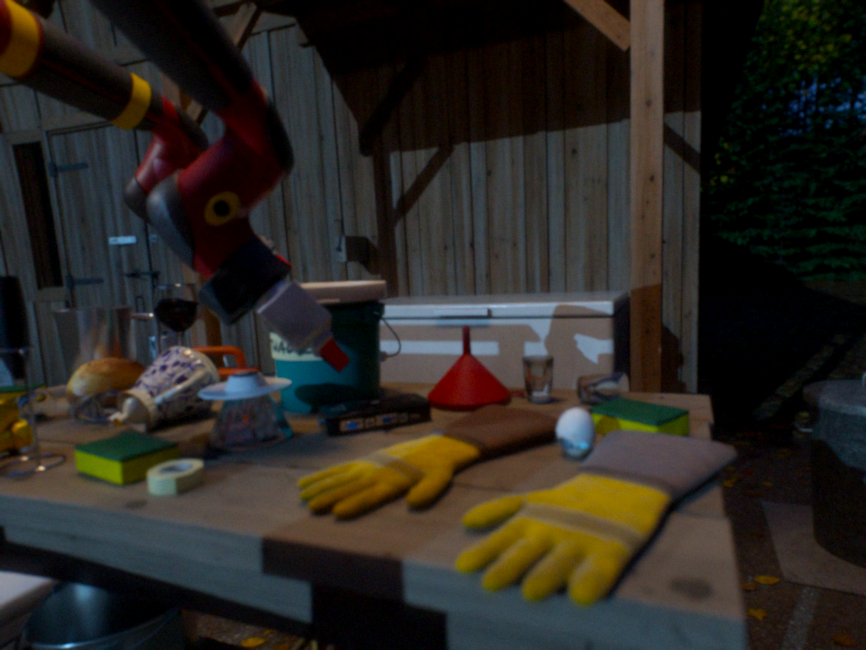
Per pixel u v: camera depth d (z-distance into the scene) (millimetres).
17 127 4267
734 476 2609
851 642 1527
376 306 920
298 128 3371
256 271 701
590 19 1703
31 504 620
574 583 382
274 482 622
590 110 2741
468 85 2949
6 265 4544
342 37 3183
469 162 2989
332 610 543
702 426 744
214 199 689
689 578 403
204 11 589
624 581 403
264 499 578
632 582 402
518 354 2314
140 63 3753
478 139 2968
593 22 1701
